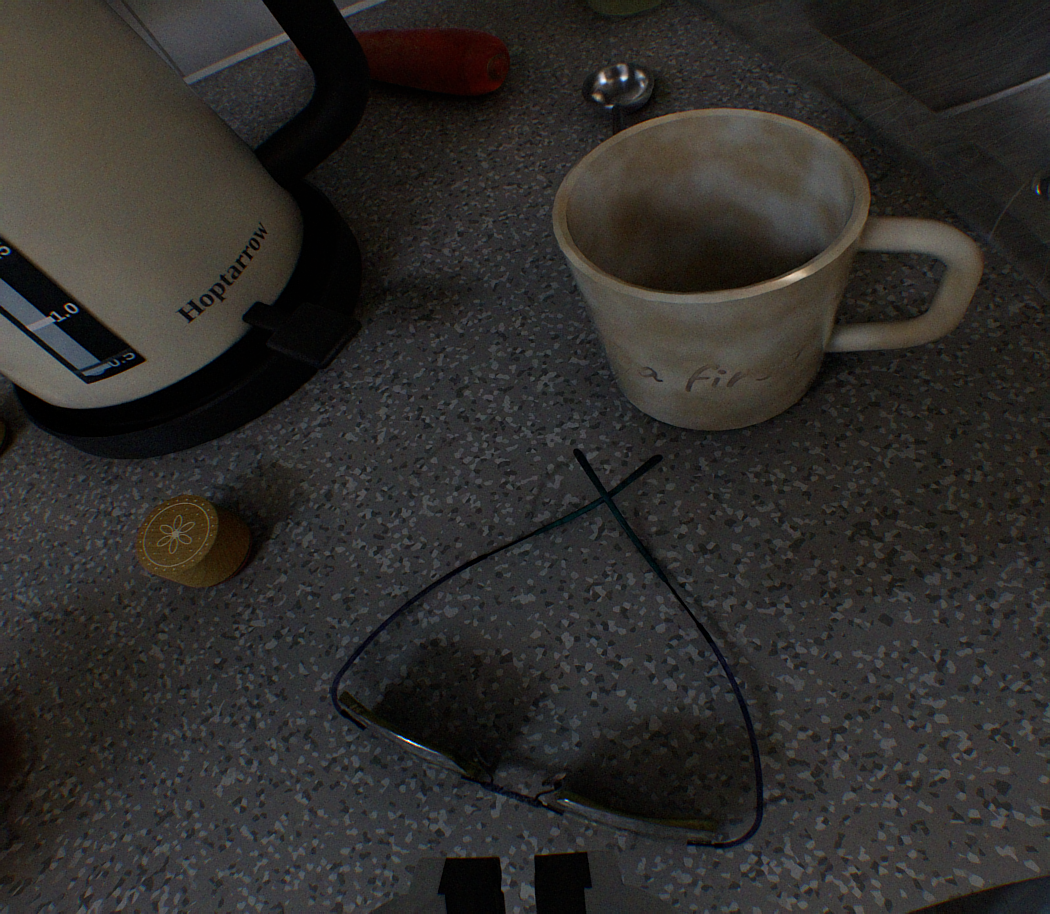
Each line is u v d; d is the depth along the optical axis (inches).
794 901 7.13
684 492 9.79
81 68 7.95
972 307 10.22
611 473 10.16
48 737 9.95
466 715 8.94
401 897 4.35
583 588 9.43
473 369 11.61
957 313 8.22
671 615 9.02
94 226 8.78
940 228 7.20
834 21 17.20
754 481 9.65
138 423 11.88
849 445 9.62
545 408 10.94
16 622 11.11
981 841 7.04
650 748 8.30
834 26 17.34
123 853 8.87
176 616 10.52
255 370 11.52
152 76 9.03
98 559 11.36
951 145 11.72
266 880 8.34
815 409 9.98
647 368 8.63
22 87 7.48
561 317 11.75
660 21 15.36
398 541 10.35
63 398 11.02
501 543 9.99
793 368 8.67
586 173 8.25
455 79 14.19
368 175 14.66
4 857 9.24
